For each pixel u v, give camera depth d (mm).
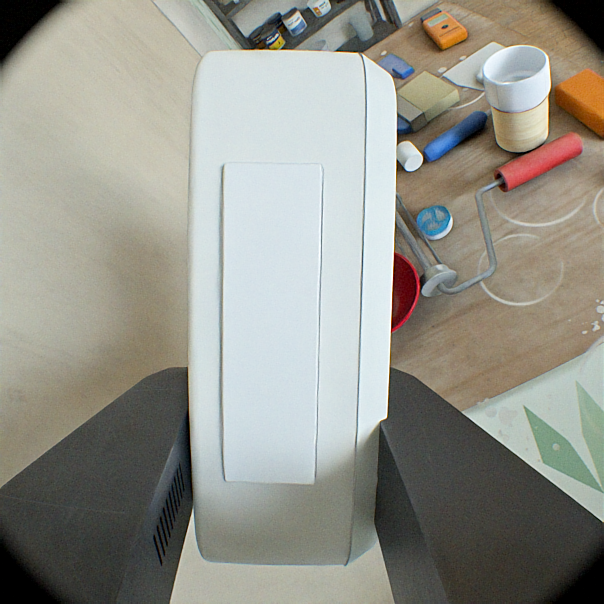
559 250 380
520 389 349
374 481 76
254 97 67
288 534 74
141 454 63
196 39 827
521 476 60
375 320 72
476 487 58
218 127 67
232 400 69
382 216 71
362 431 73
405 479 60
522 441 329
